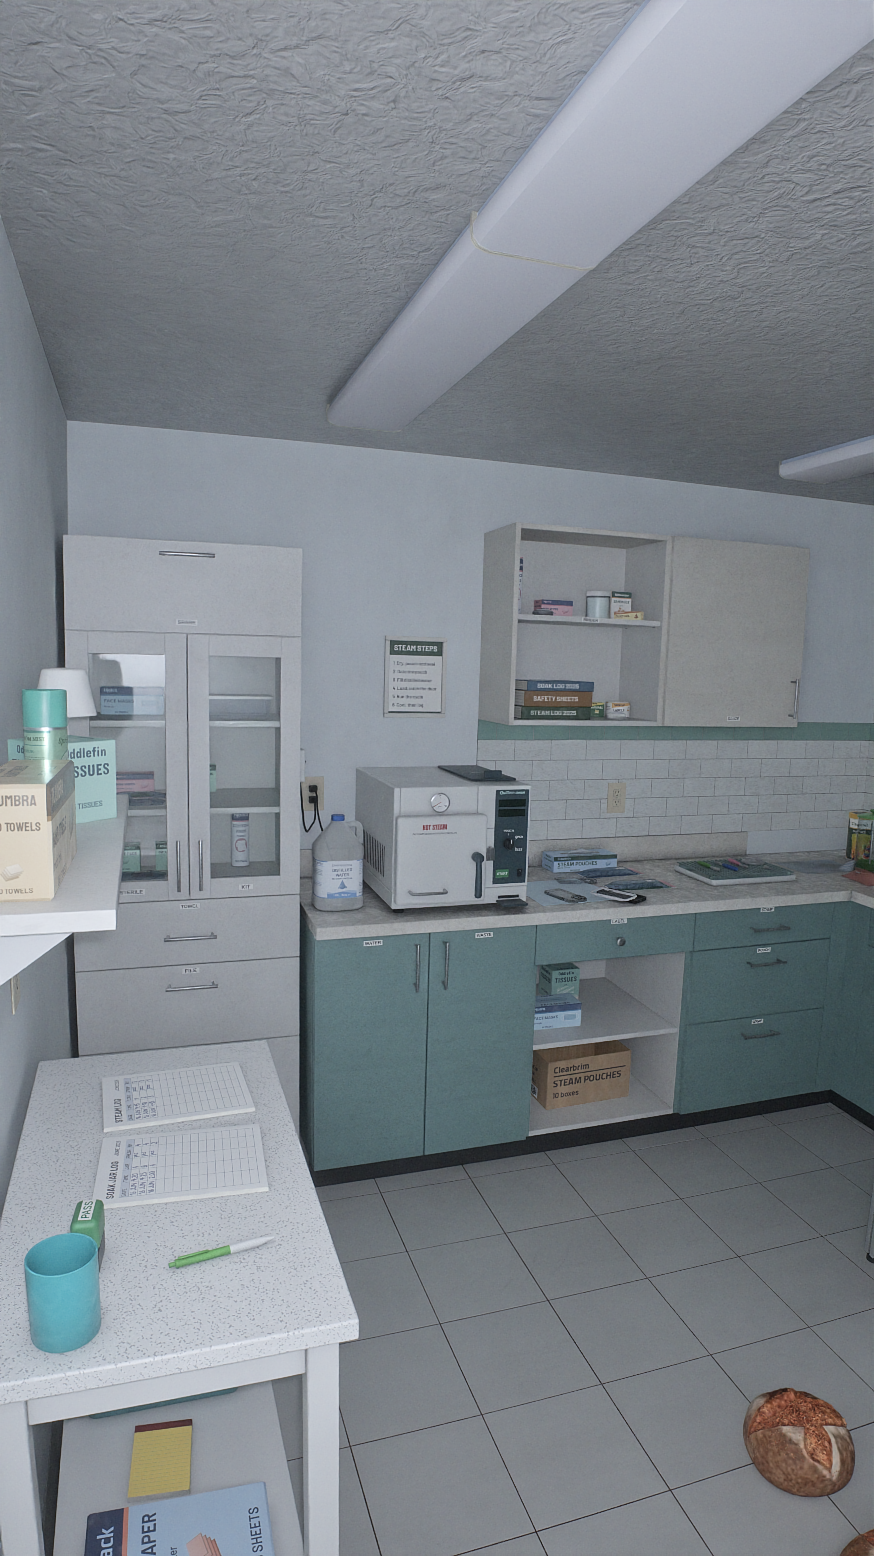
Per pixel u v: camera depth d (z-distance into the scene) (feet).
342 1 3.094
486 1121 9.610
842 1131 10.731
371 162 4.190
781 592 10.918
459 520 10.595
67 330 6.516
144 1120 4.871
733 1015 10.462
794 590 10.975
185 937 8.616
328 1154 9.081
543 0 3.062
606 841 11.775
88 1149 4.595
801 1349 7.163
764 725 11.111
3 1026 4.700
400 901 8.861
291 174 4.312
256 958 8.993
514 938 9.400
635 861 11.918
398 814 8.906
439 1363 6.969
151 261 5.329
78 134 3.958
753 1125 10.856
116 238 5.020
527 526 9.831
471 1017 9.373
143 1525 4.332
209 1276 3.671
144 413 8.830
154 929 8.632
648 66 3.143
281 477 9.885
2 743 4.899
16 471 5.491
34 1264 3.314
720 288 5.498
